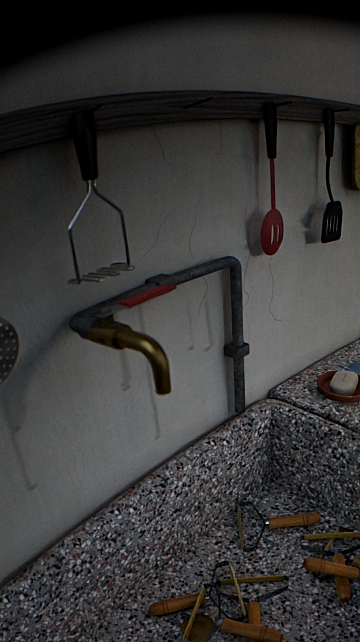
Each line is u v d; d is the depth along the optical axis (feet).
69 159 1.559
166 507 3.195
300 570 3.474
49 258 1.842
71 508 2.806
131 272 2.231
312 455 3.569
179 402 3.053
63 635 2.998
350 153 2.782
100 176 1.733
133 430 2.879
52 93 1.239
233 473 3.585
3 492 2.368
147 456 3.087
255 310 3.107
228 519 3.779
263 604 3.308
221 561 3.533
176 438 3.209
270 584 3.406
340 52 1.984
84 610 3.049
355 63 2.136
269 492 3.952
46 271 1.874
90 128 1.392
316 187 2.789
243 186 2.370
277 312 3.286
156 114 1.608
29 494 2.512
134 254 2.174
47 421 2.368
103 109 1.417
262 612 3.271
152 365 1.870
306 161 2.562
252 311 3.091
